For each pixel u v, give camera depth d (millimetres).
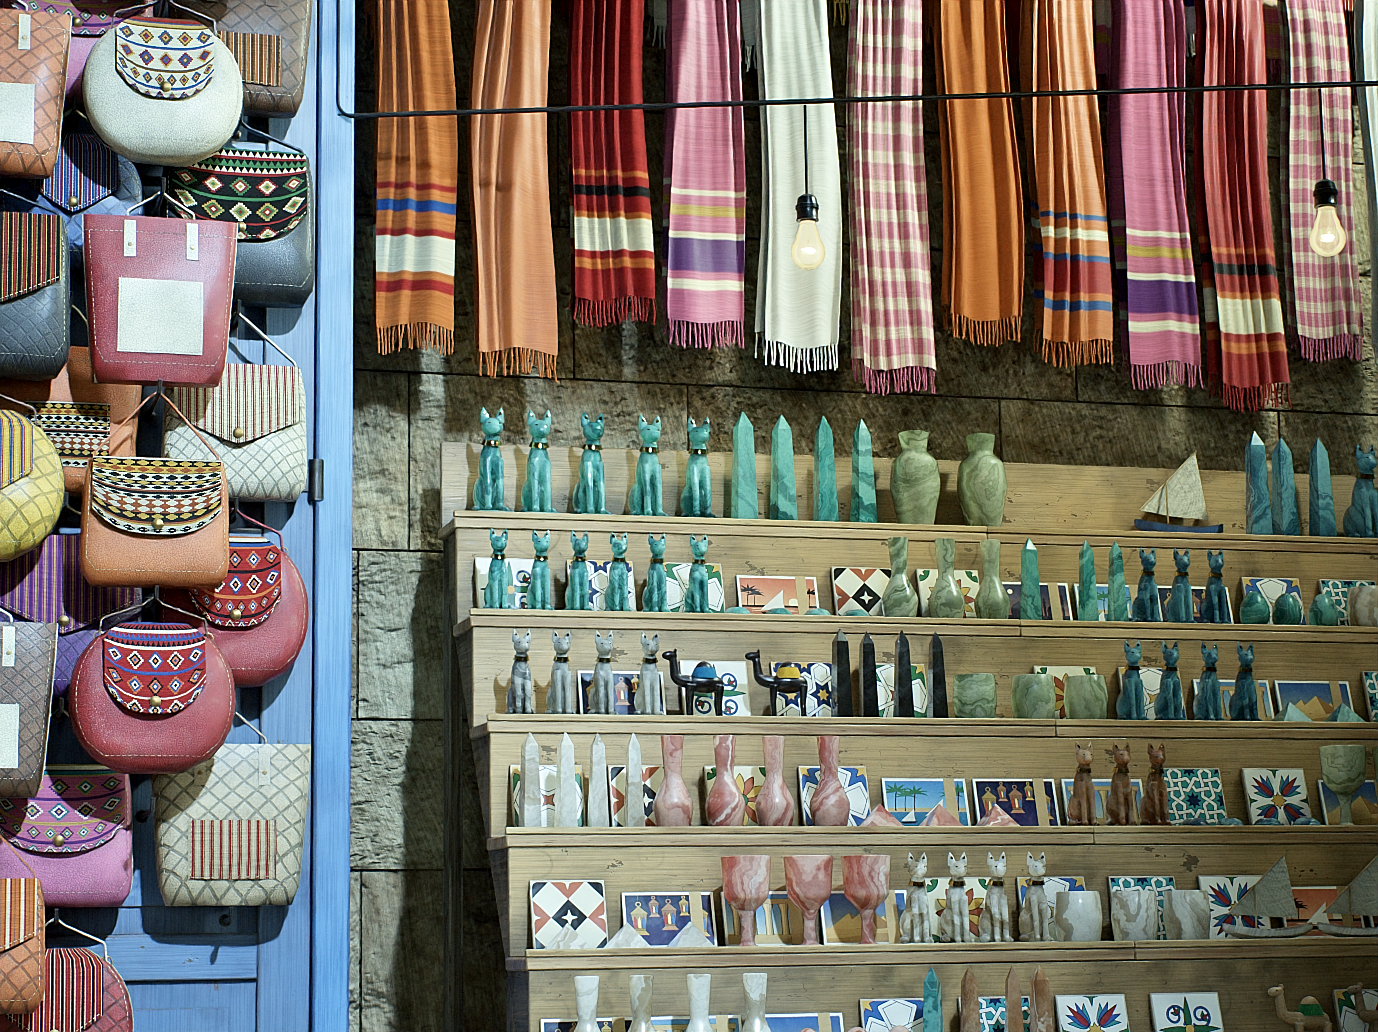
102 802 4341
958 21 5218
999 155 5191
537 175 4928
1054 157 5230
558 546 4774
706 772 4480
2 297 4298
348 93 4789
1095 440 5396
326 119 4770
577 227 4938
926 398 5313
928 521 5022
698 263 4983
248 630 4448
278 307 4602
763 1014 4062
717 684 4575
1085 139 5252
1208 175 5317
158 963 4416
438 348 5053
